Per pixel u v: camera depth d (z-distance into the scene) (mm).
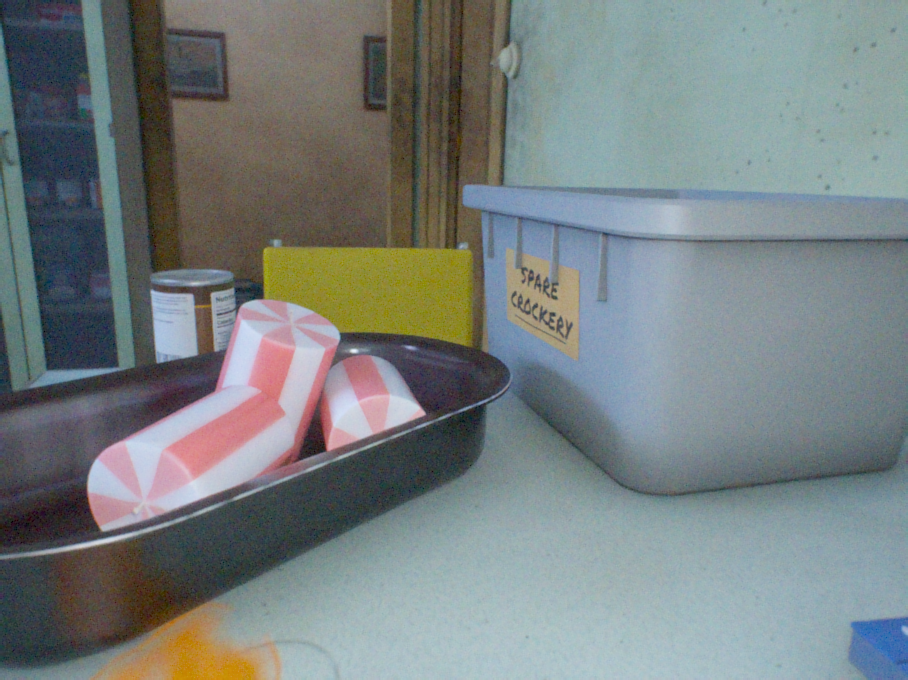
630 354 432
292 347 426
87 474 436
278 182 4639
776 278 420
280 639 308
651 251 403
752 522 425
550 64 1519
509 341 647
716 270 406
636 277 415
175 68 4314
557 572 365
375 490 392
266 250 1145
